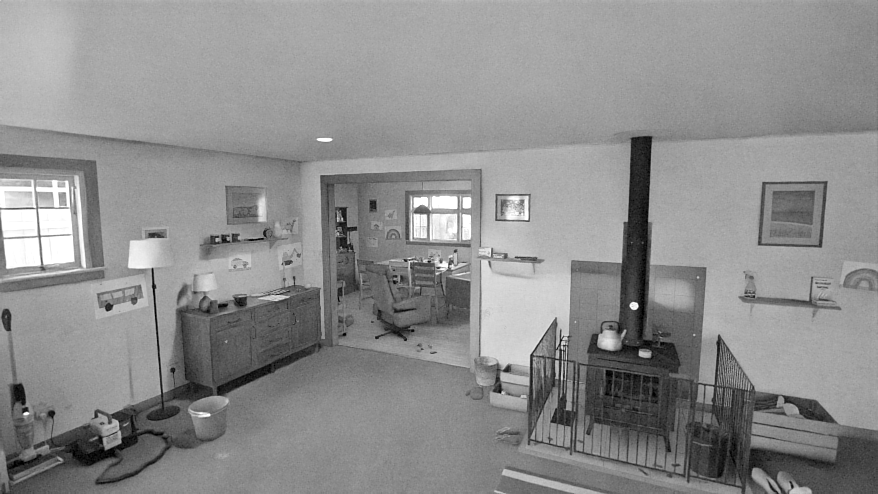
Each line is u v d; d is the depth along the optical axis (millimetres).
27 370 2921
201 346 3860
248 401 3873
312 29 1301
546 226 4078
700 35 1335
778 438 3030
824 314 3208
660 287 3661
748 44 1403
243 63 1610
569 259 4013
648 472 2807
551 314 4135
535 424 3112
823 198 3135
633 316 3331
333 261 5325
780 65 1610
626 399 3094
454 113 2532
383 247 9185
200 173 4094
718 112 2463
